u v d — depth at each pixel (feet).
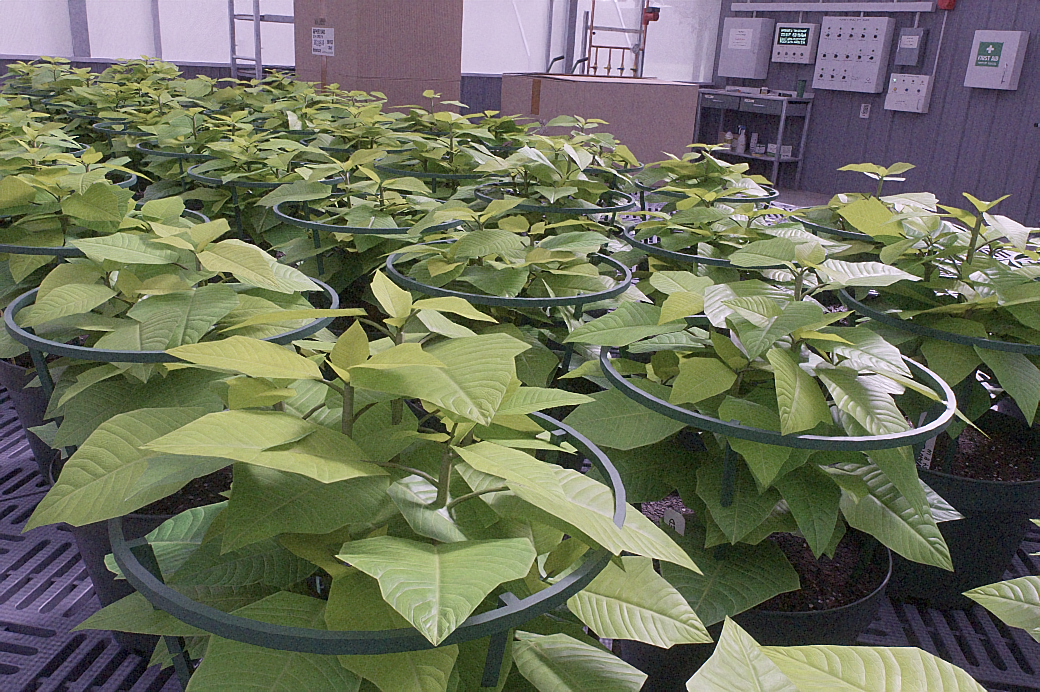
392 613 1.058
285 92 8.837
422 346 2.429
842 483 1.682
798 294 1.886
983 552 2.476
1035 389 2.199
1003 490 2.354
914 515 1.764
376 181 3.312
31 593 2.423
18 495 2.903
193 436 0.996
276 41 21.937
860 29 26.272
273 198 3.416
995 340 2.198
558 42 27.169
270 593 1.213
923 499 1.791
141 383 1.907
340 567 1.095
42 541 2.667
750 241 3.083
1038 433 2.705
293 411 1.334
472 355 1.224
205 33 20.871
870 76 26.233
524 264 2.479
